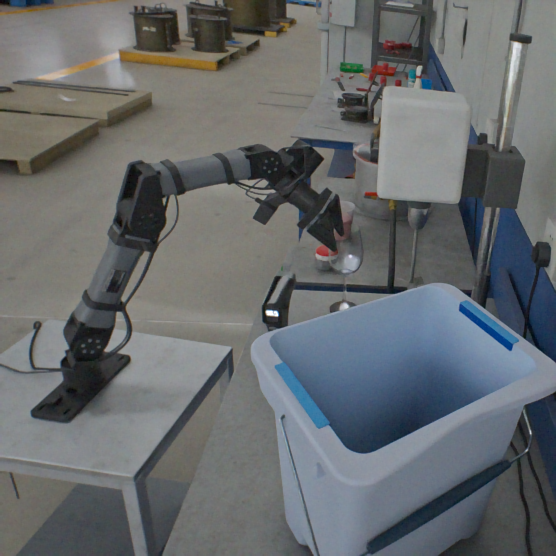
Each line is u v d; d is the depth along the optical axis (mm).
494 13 1914
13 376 1077
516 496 929
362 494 586
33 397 1037
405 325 869
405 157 979
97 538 1206
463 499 709
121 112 4831
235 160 1087
